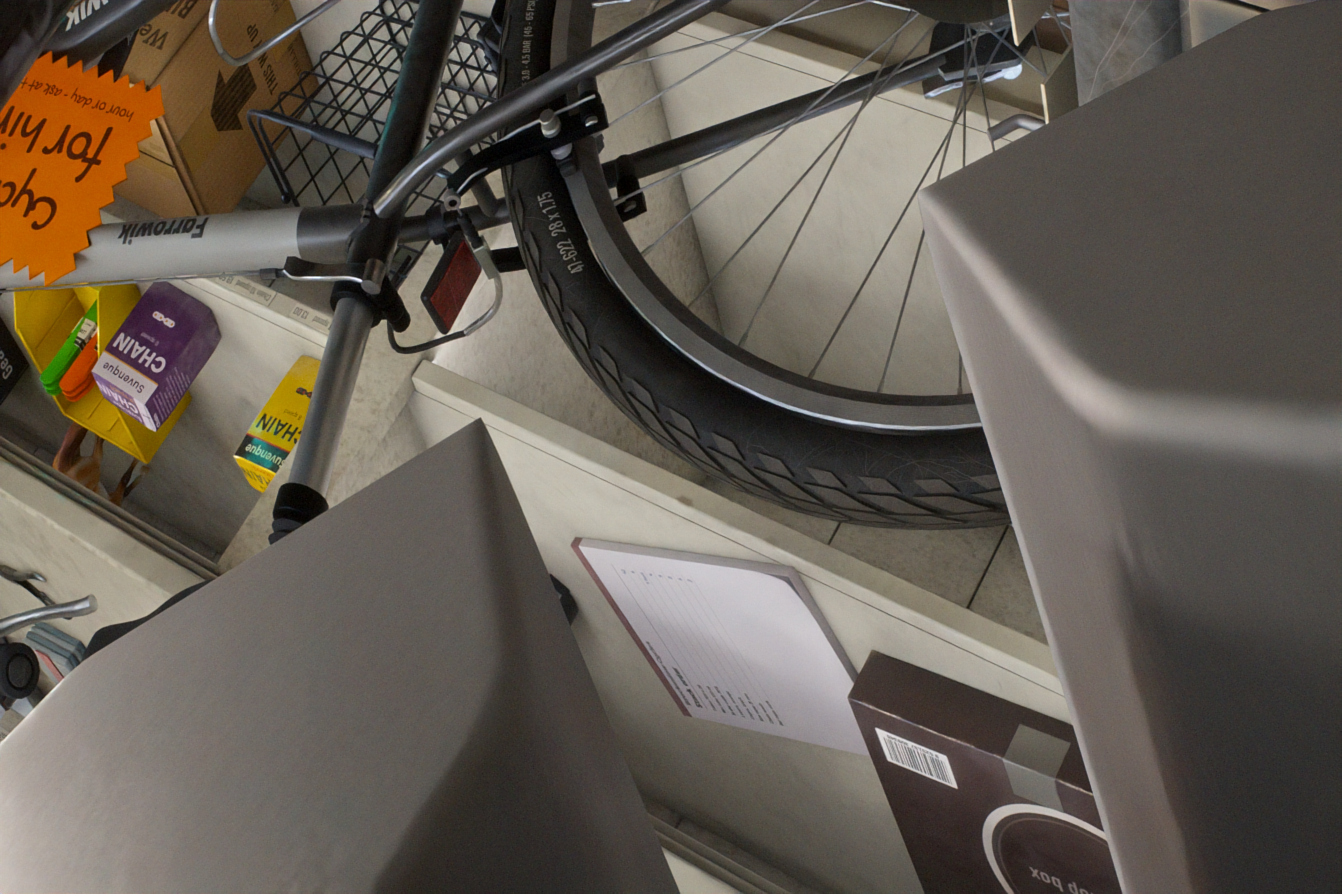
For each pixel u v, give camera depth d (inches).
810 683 71.44
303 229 57.23
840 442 47.94
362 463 74.51
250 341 82.68
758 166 85.66
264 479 77.96
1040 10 24.41
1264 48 2.04
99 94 62.81
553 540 77.52
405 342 76.37
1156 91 2.10
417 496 2.11
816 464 47.94
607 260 53.07
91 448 105.56
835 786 76.92
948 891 72.46
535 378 84.08
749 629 71.51
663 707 81.85
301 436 54.17
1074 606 2.00
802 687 72.03
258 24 98.34
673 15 53.47
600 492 72.35
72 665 83.37
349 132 95.74
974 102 75.55
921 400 48.14
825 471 47.73
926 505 46.91
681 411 49.93
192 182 97.42
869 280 86.27
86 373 86.24
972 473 46.41
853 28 80.02
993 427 2.32
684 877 60.07
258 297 79.97
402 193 56.12
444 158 55.53
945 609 64.29
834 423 49.83
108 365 82.10
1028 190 1.99
